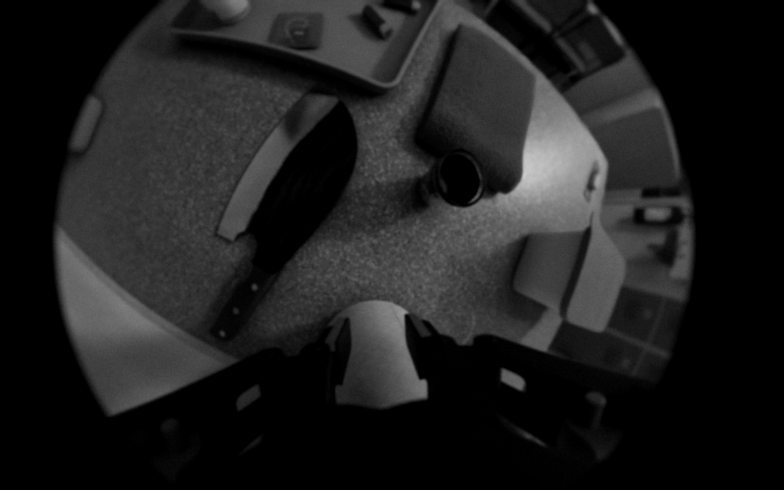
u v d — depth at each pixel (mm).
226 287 168
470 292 214
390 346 116
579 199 238
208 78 138
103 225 129
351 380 92
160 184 143
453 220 199
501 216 210
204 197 155
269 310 178
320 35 151
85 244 122
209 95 142
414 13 162
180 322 161
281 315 181
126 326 119
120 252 138
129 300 142
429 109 176
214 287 166
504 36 1098
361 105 170
